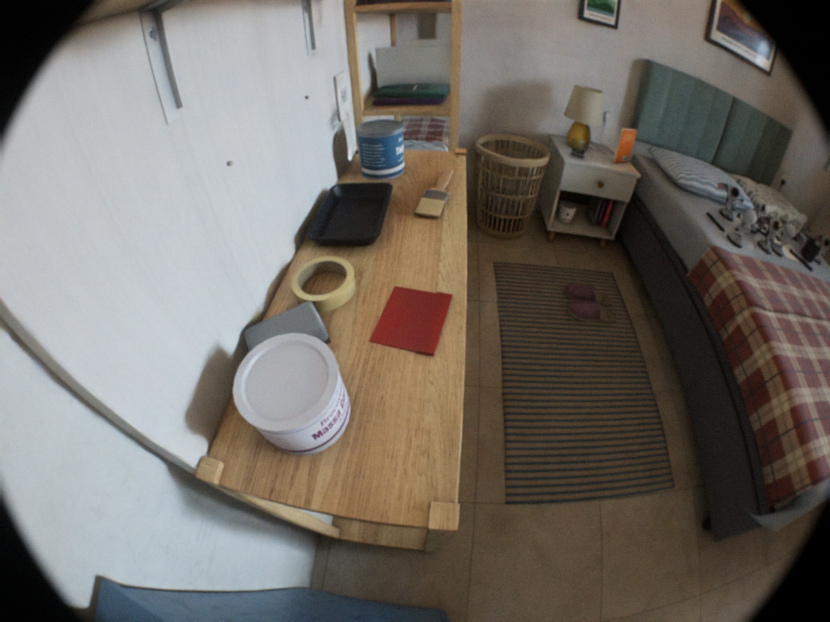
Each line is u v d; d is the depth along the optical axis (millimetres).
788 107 988
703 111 1261
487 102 1625
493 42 1352
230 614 289
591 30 1180
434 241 609
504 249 1841
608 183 1488
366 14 927
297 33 440
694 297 1088
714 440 861
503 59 1417
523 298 1593
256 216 457
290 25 410
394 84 1105
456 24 744
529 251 1831
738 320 790
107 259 208
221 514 454
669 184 1287
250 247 452
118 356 227
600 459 1069
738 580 622
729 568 671
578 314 1479
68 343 170
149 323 269
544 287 1639
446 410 400
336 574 855
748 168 1406
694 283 1033
